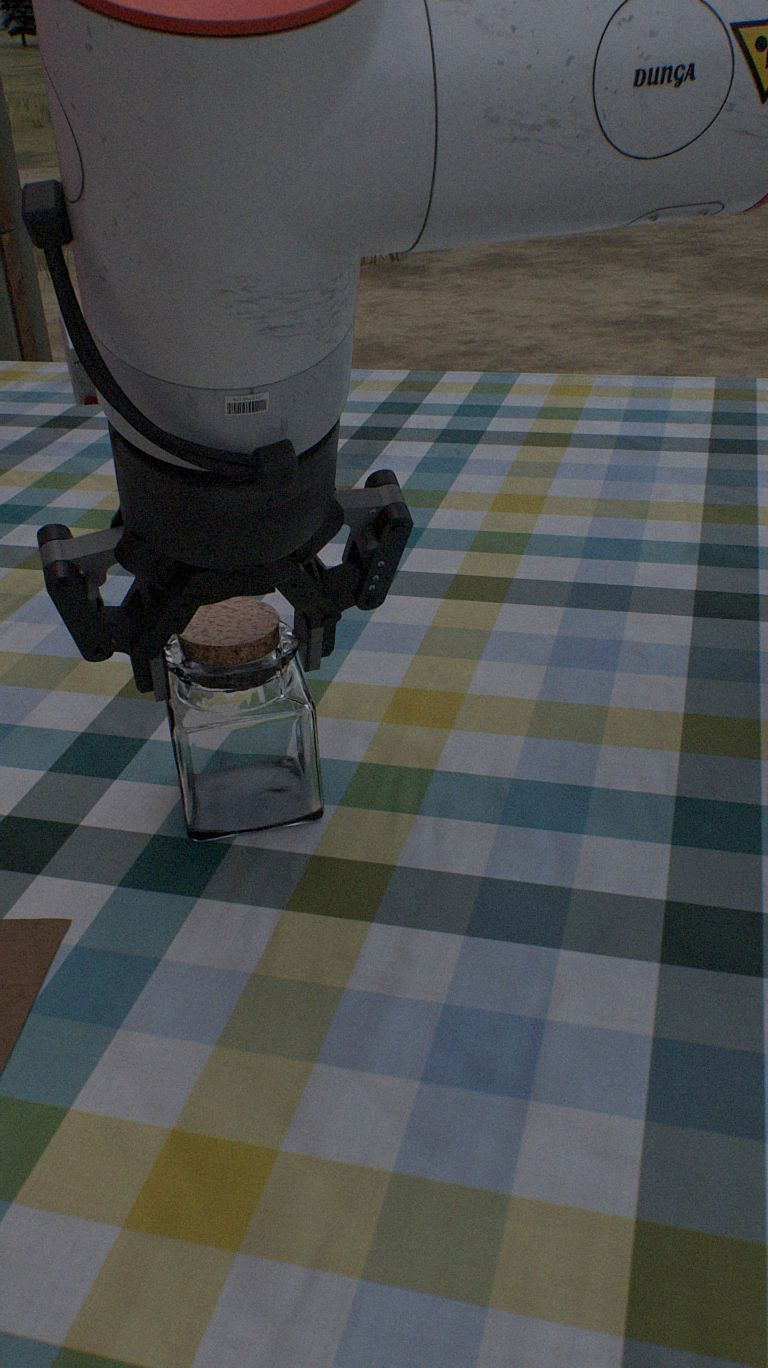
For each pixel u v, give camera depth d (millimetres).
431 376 1188
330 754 586
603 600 723
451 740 592
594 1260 343
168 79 247
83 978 456
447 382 1166
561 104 280
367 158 275
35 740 611
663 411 1051
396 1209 361
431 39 268
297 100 258
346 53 258
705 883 487
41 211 301
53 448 1040
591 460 946
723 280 5385
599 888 488
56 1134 392
